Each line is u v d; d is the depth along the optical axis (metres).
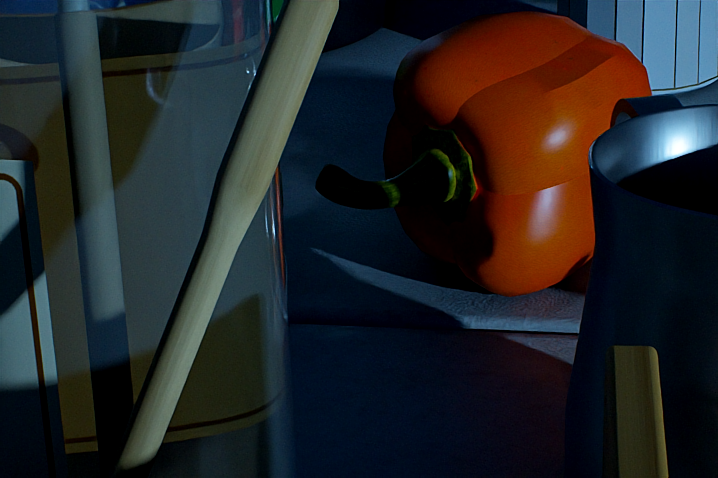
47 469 0.331
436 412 0.478
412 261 0.567
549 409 0.478
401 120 0.541
